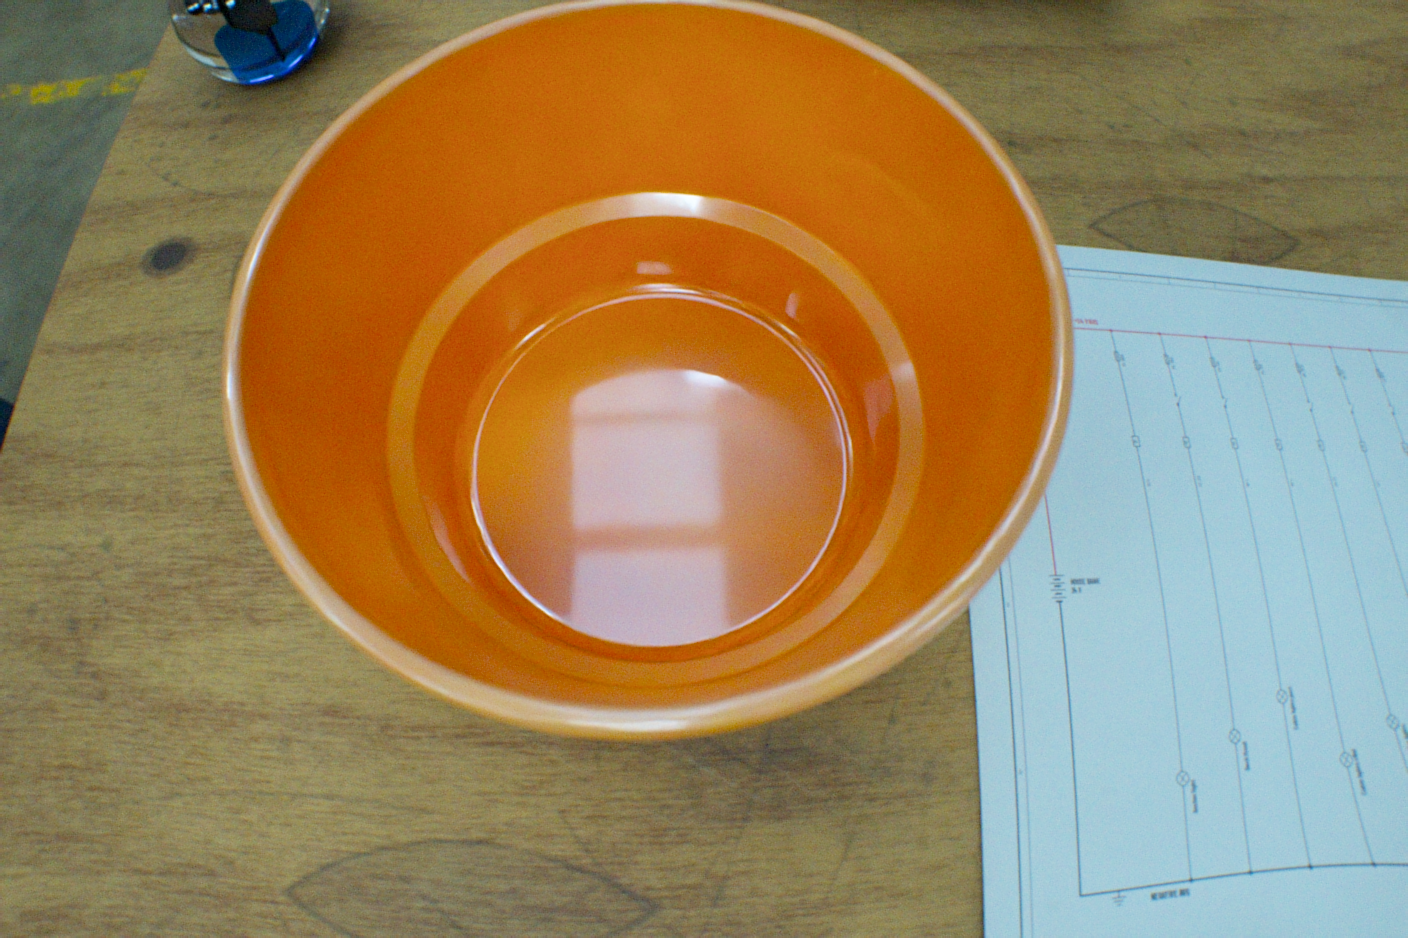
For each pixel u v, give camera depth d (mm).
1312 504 264
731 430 268
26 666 240
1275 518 262
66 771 227
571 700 147
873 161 215
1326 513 263
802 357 278
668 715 129
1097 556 258
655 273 284
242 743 234
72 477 269
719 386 274
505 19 195
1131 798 227
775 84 215
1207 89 354
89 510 264
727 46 209
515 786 232
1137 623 249
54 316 299
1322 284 304
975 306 198
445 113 205
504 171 233
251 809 226
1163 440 274
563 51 208
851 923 216
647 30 207
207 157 332
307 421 182
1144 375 285
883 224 226
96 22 1582
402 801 229
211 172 328
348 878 219
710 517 257
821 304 261
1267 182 330
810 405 272
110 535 260
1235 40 372
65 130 1437
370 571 172
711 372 276
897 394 235
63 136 1430
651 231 266
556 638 234
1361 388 284
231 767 230
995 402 184
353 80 348
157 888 214
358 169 193
